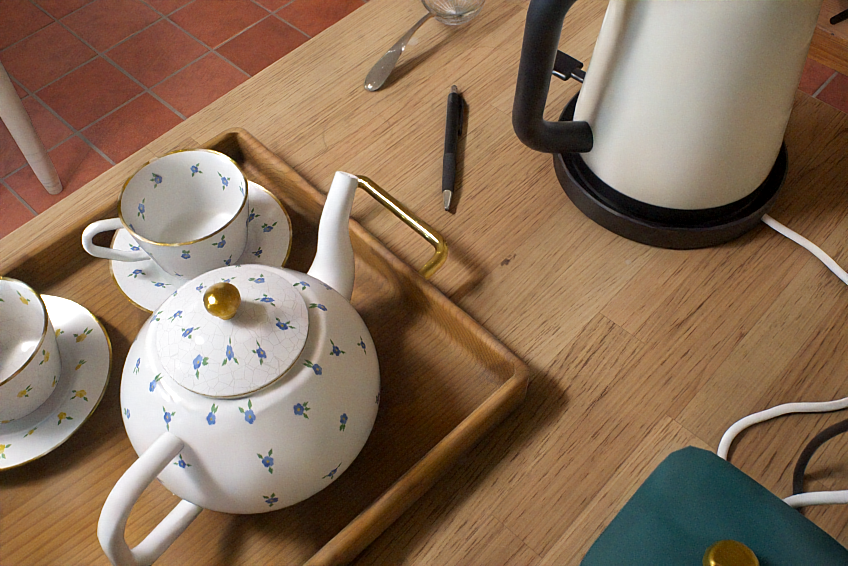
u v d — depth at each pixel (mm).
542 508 516
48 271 612
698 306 601
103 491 520
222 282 432
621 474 528
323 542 499
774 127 575
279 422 438
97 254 572
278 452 442
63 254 613
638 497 380
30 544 501
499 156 691
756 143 575
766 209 630
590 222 648
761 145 580
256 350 433
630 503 379
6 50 2201
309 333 456
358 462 528
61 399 549
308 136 708
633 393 561
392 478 522
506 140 701
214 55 2175
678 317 596
